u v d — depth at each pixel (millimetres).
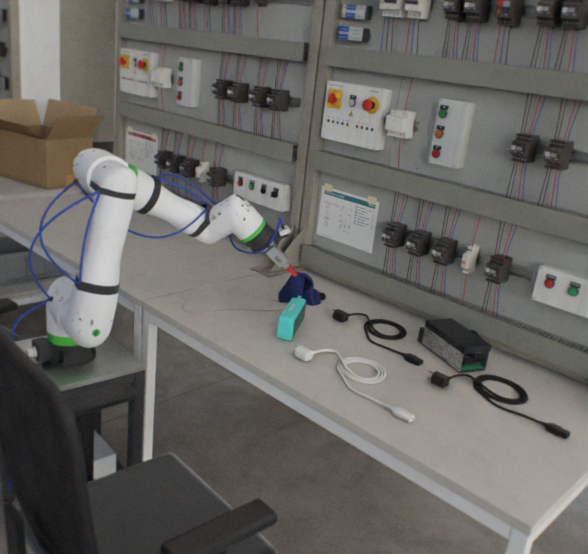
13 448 1390
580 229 1794
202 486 1694
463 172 2071
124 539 1490
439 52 2062
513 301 2024
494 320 2018
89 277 1780
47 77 3848
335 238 2482
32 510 1394
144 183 1960
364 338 2022
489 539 2332
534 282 1967
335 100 2301
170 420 2824
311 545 2208
